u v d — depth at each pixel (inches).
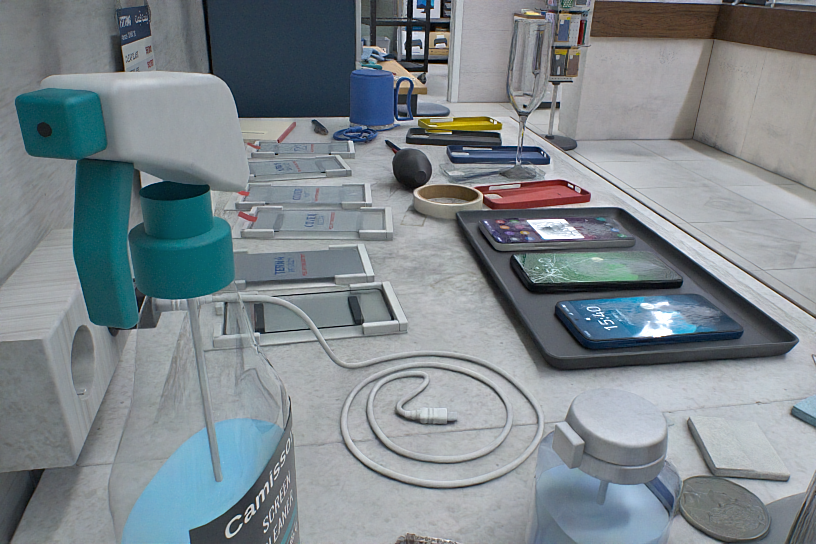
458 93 248.76
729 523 13.95
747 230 131.02
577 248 27.83
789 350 20.34
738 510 14.26
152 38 31.16
